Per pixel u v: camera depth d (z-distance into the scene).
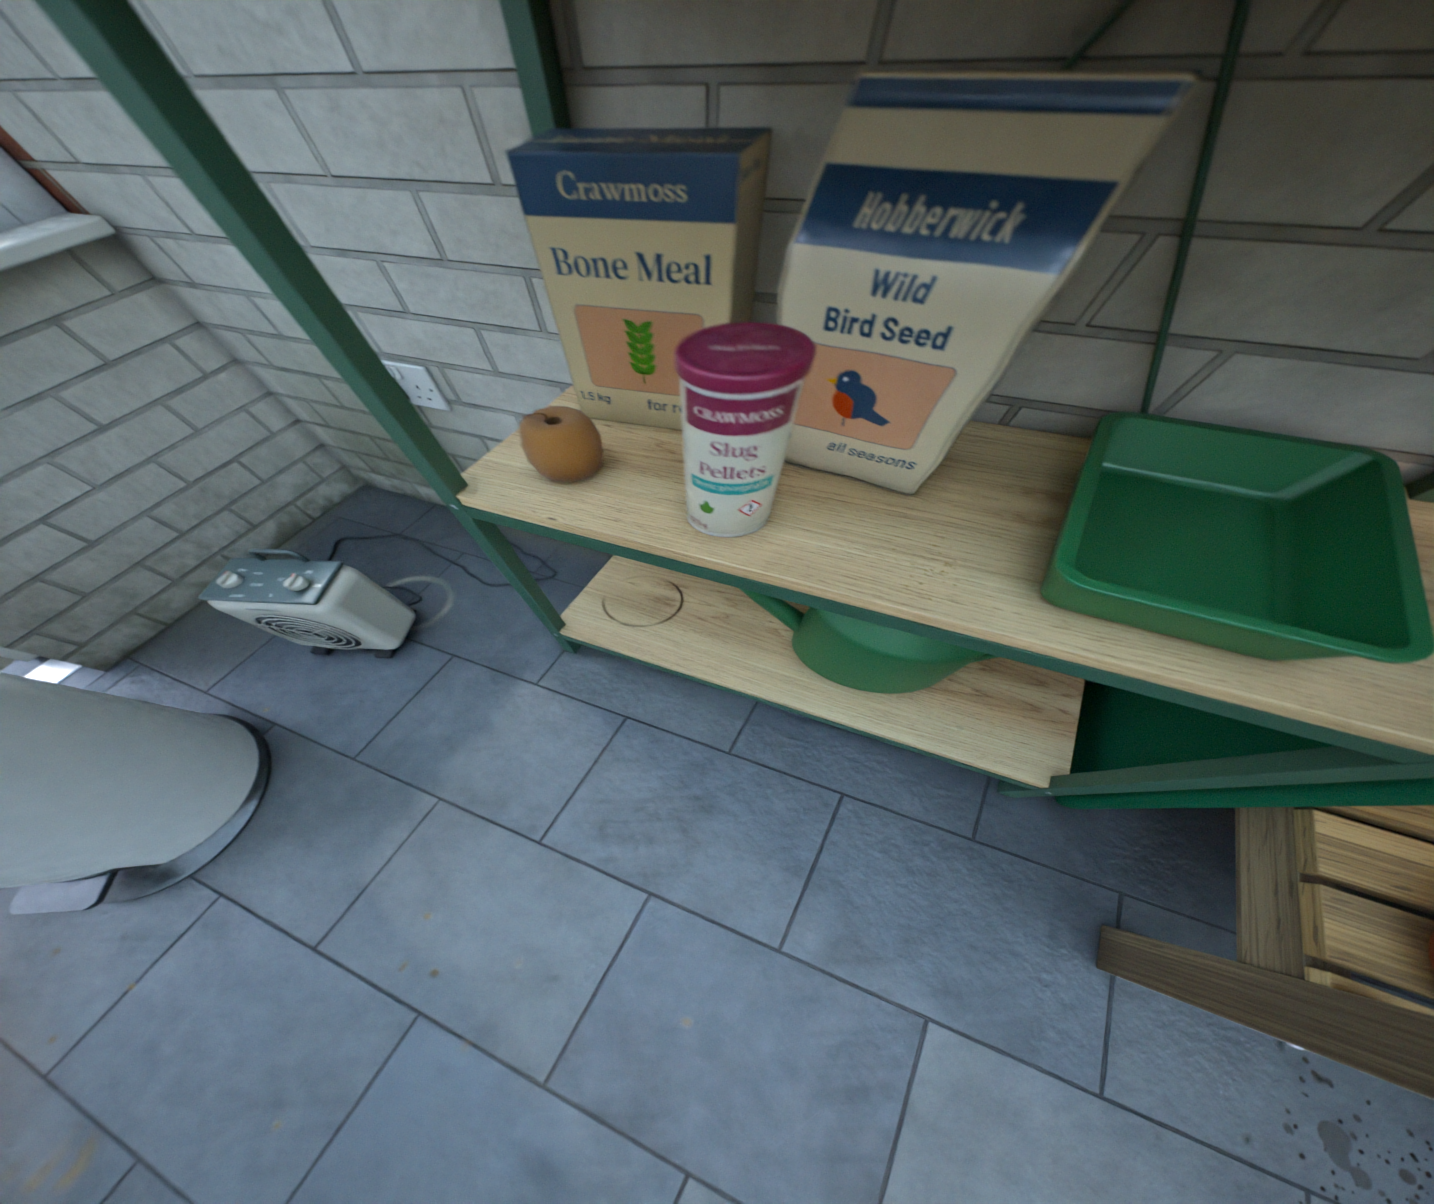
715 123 0.349
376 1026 0.613
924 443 0.371
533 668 0.898
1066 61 0.266
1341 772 0.342
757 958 0.630
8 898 0.724
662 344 0.409
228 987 0.645
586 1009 0.610
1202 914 0.629
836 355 0.340
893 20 0.279
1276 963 0.445
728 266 0.337
